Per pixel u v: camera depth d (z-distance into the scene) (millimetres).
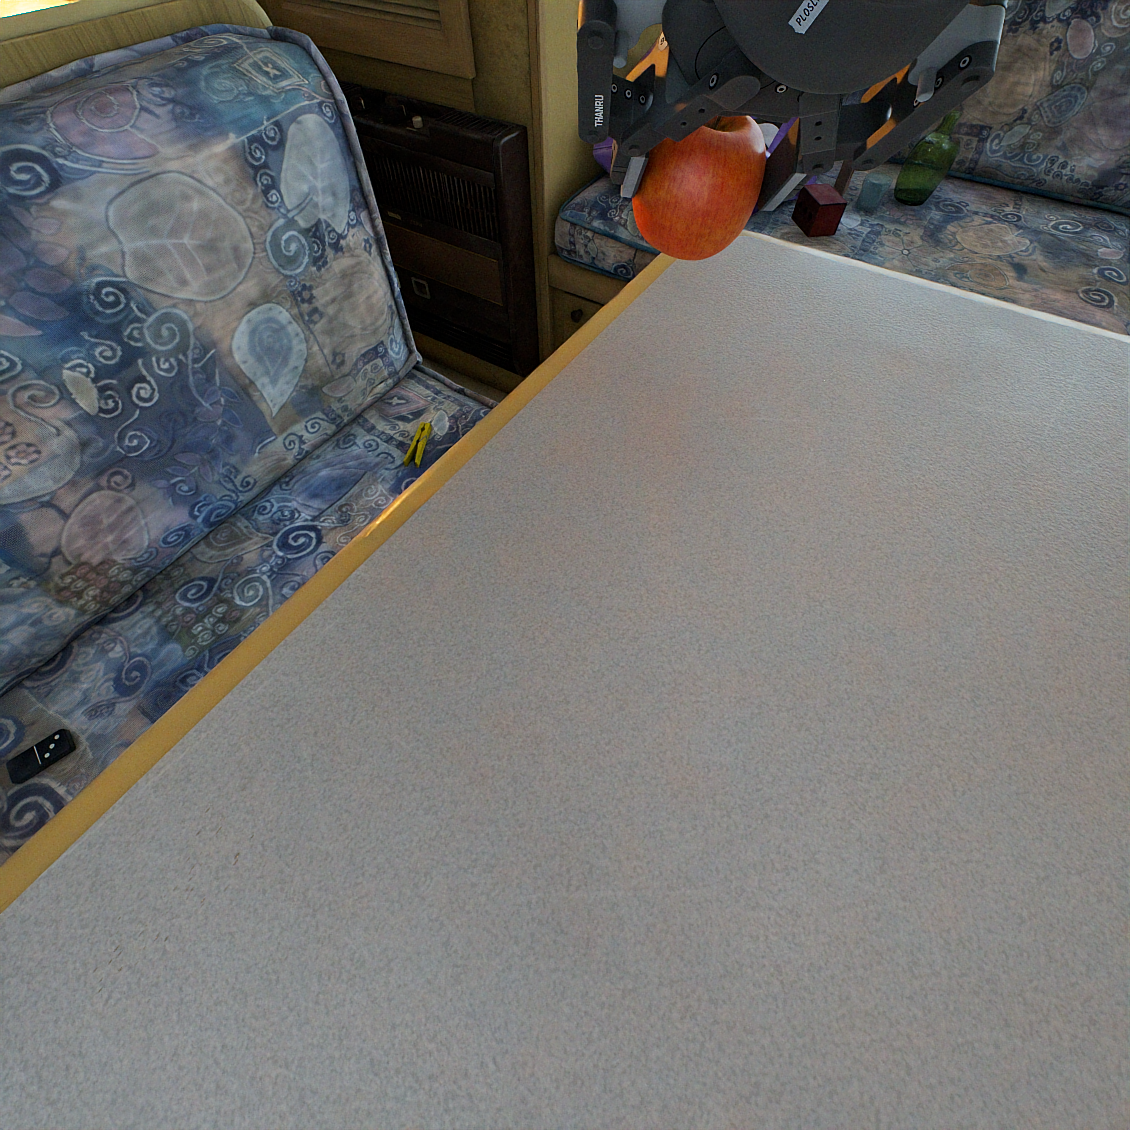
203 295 476
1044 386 333
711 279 404
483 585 254
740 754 210
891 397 328
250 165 459
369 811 199
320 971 173
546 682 227
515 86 889
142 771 209
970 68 164
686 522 274
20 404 397
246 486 600
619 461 299
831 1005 167
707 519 275
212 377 517
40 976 172
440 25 876
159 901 184
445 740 214
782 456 300
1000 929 178
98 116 387
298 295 551
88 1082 158
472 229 1046
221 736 215
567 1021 166
